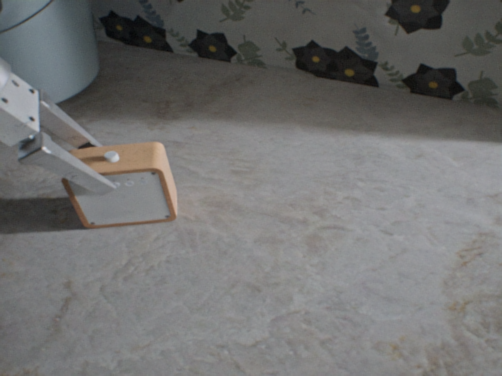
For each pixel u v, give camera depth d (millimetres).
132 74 926
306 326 563
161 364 542
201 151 772
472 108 807
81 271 630
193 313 582
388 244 634
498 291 580
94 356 552
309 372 527
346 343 547
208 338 559
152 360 545
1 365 551
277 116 820
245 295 594
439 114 801
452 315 563
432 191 690
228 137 791
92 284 616
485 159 727
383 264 614
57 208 706
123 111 851
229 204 694
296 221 667
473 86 794
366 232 648
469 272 599
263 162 748
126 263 635
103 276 624
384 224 656
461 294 580
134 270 627
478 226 645
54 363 549
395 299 580
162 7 903
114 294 605
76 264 638
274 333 559
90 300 601
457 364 524
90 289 612
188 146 781
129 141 797
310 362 534
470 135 764
